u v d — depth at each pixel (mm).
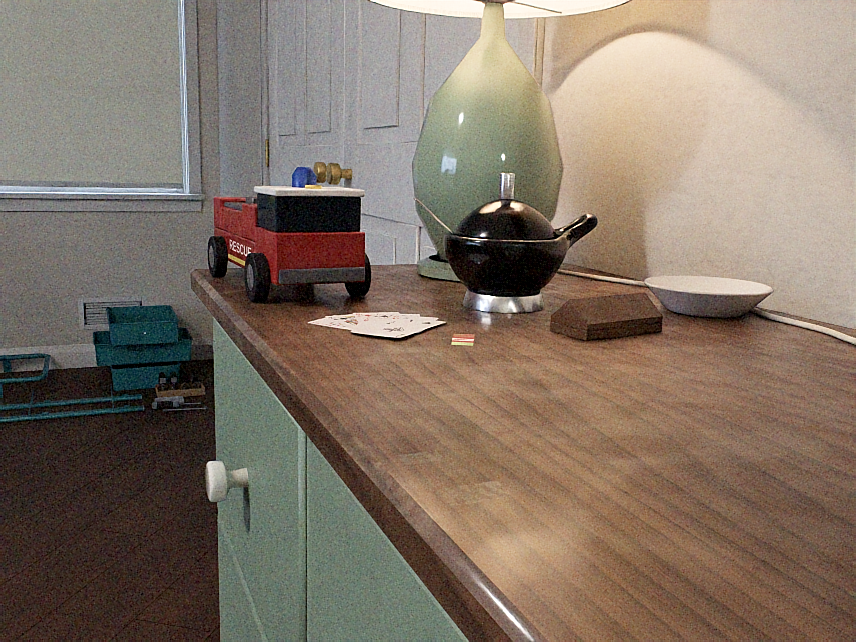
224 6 3527
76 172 3626
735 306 676
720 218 824
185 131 3800
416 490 311
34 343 3718
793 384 483
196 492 2428
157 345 3523
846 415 424
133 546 2083
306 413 431
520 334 603
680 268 884
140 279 3843
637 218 948
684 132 867
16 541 2092
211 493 702
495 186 823
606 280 896
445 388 453
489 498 306
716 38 817
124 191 3790
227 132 3614
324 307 690
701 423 403
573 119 1062
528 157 826
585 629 221
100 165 3658
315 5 2198
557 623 223
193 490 2442
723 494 316
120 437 2880
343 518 441
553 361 522
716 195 828
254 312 659
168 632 1712
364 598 412
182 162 3864
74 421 3037
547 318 669
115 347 3458
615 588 243
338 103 2038
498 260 663
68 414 3080
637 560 261
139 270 3833
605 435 381
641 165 937
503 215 677
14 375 3635
